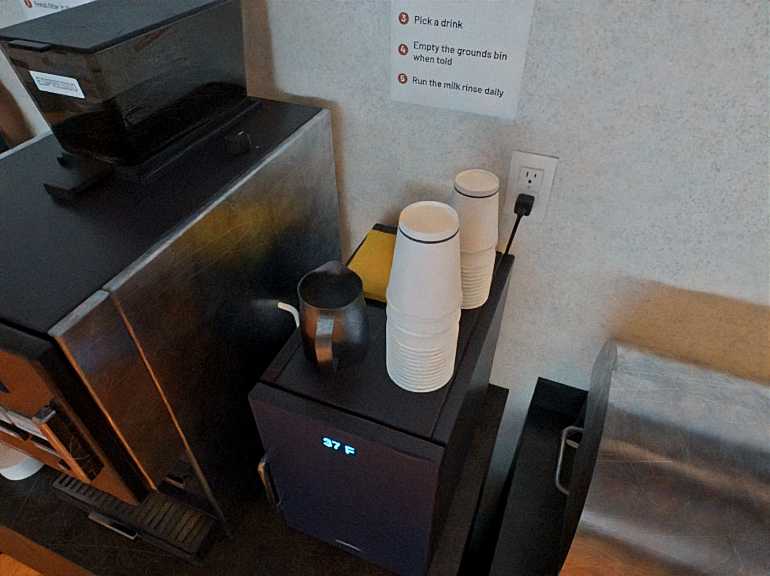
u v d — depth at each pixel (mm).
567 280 908
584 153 756
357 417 626
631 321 911
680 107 670
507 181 831
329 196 903
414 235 509
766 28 587
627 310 900
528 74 716
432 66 755
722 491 573
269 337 828
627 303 891
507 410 1202
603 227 818
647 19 624
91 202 618
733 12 589
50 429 492
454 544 899
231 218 652
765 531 555
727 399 639
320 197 871
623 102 692
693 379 667
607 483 600
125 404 559
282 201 758
